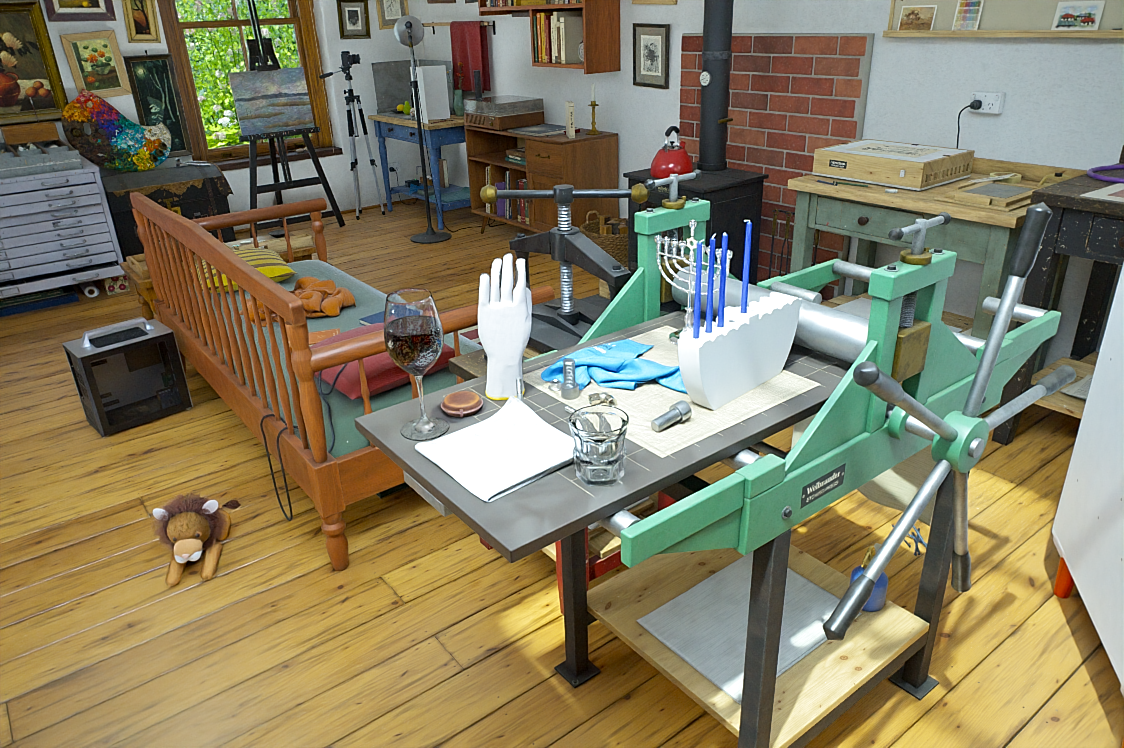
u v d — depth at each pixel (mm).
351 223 6107
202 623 2119
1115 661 1657
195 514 2296
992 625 2005
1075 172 2915
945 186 3007
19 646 2066
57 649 2050
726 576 1894
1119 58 2745
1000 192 2782
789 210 3939
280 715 1830
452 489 1086
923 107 3331
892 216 2949
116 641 2069
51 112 5020
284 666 1967
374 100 6288
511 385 1319
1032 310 1672
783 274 4079
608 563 2097
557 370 1397
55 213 4430
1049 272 2519
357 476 2216
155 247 3277
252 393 2559
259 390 2455
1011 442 2808
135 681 1941
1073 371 1448
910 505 1242
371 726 1792
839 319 1364
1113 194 2372
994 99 3060
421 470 1134
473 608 2132
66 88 5059
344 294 2998
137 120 5350
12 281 4503
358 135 6037
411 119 5255
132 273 3627
